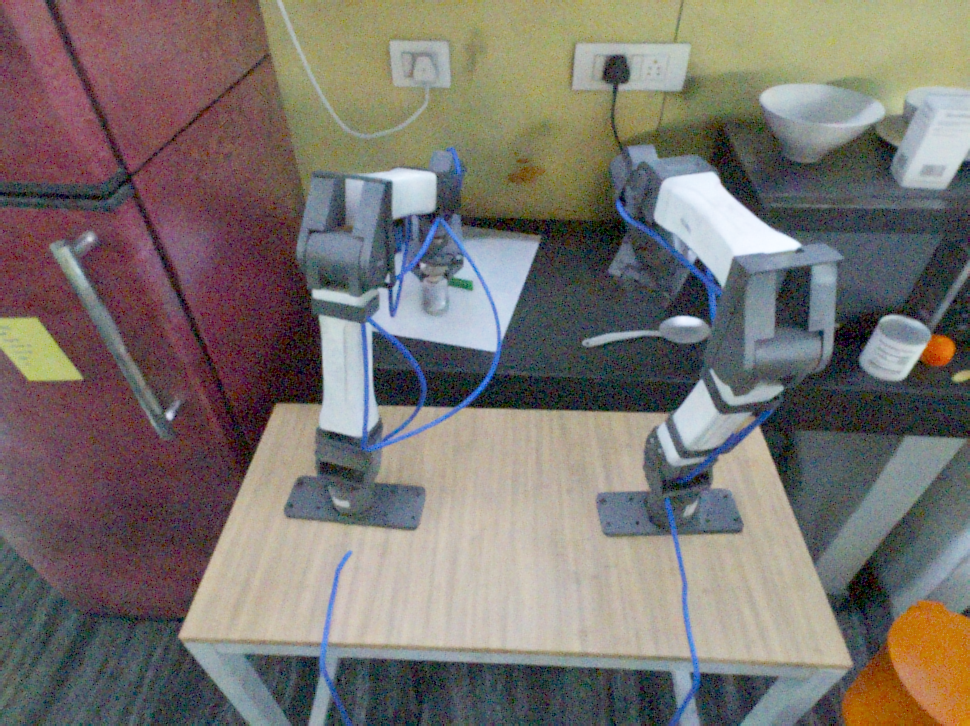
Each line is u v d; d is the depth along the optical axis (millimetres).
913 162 940
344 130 1335
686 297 1211
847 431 1087
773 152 1068
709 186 652
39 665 1498
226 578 808
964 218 930
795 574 807
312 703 1425
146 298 824
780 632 751
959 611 1407
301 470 938
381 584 799
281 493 907
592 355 1084
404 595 788
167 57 830
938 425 1061
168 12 830
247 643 757
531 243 1366
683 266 862
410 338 1123
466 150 1346
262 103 1123
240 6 1028
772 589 792
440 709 1413
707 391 650
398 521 858
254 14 1080
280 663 1492
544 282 1253
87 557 1341
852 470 1304
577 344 1107
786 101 1072
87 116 687
